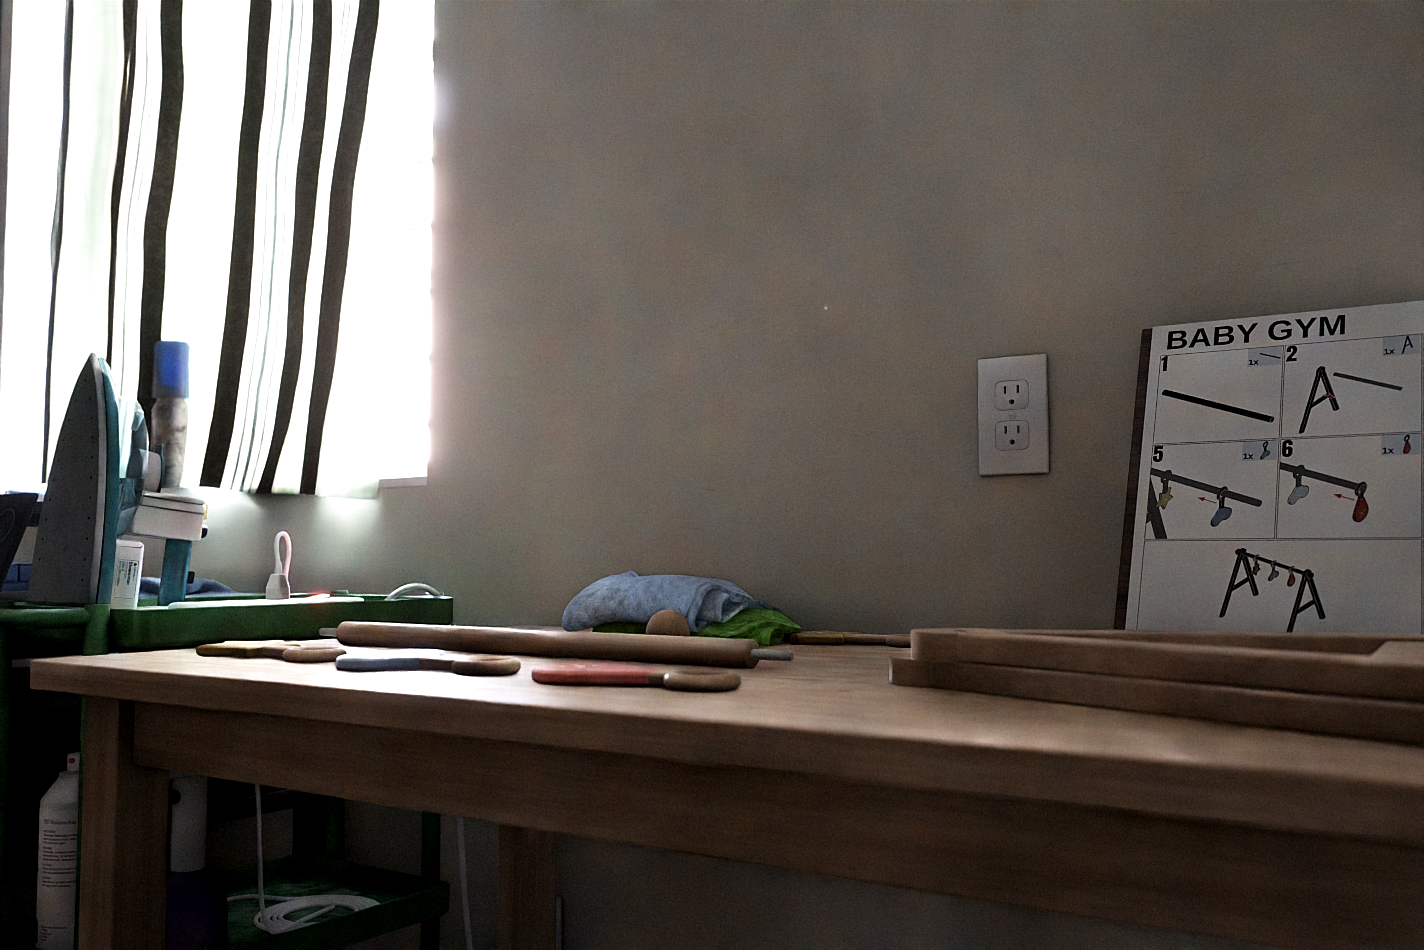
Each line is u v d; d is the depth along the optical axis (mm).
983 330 1237
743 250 1399
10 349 2296
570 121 1550
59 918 1224
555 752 769
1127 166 1166
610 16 1522
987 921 1206
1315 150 1077
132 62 2125
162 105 2096
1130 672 689
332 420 1703
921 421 1269
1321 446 994
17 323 2309
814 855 666
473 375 1621
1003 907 1198
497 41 1626
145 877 1020
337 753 879
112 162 2239
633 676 817
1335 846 530
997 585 1216
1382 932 518
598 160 1522
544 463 1547
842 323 1325
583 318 1523
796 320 1356
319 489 1693
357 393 1709
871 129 1317
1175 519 1031
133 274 2081
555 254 1553
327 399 1706
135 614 1139
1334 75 1072
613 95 1514
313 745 893
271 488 1830
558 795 766
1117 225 1169
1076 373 1183
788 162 1372
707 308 1422
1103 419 1167
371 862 1683
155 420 2053
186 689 906
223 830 1862
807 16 1367
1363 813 485
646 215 1477
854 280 1319
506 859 1420
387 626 1158
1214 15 1129
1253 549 988
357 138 1751
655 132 1475
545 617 1534
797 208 1362
